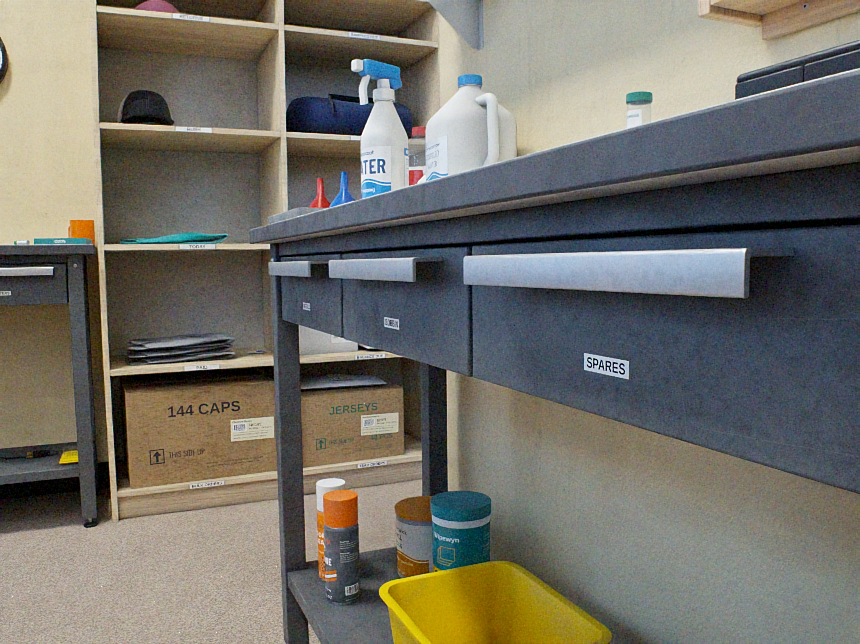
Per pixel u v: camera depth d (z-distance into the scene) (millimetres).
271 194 2649
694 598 985
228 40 2545
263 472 2561
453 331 718
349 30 2953
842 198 326
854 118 273
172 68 2694
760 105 314
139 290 2706
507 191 520
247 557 2059
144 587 1862
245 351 2780
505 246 616
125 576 1928
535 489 1358
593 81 1140
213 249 2429
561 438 1271
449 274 720
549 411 1303
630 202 463
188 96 2724
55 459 2365
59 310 2611
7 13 2471
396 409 2757
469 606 1157
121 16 2263
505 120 1259
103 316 2284
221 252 2816
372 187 1141
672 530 1021
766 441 375
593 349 510
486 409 1525
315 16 2781
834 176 329
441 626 1136
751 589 892
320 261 1103
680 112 970
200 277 2791
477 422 1565
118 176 2647
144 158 2679
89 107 2601
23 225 2544
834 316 335
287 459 1469
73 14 2555
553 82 1242
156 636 1610
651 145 380
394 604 1039
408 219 724
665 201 433
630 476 1102
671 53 979
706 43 920
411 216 690
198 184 2763
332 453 2659
